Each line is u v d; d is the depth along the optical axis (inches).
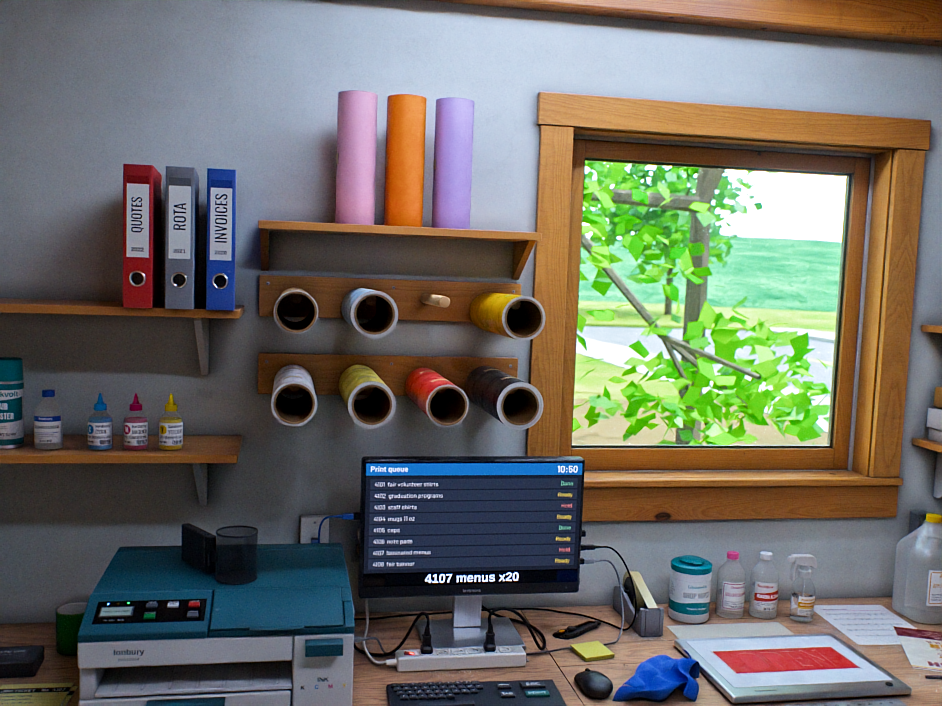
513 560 92.02
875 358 106.05
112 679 72.21
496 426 98.70
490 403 84.57
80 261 89.68
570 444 103.62
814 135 101.11
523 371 98.67
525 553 92.18
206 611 72.63
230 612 72.67
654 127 97.79
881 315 105.46
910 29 99.97
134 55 88.81
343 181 88.27
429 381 84.99
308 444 95.30
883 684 83.09
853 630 97.99
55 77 87.75
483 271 96.87
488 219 96.45
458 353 97.22
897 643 94.89
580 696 80.42
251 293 92.85
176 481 93.27
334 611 73.89
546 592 93.07
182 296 81.47
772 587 99.96
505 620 95.87
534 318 84.15
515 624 96.19
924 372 107.28
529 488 91.62
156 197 83.88
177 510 93.55
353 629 72.70
